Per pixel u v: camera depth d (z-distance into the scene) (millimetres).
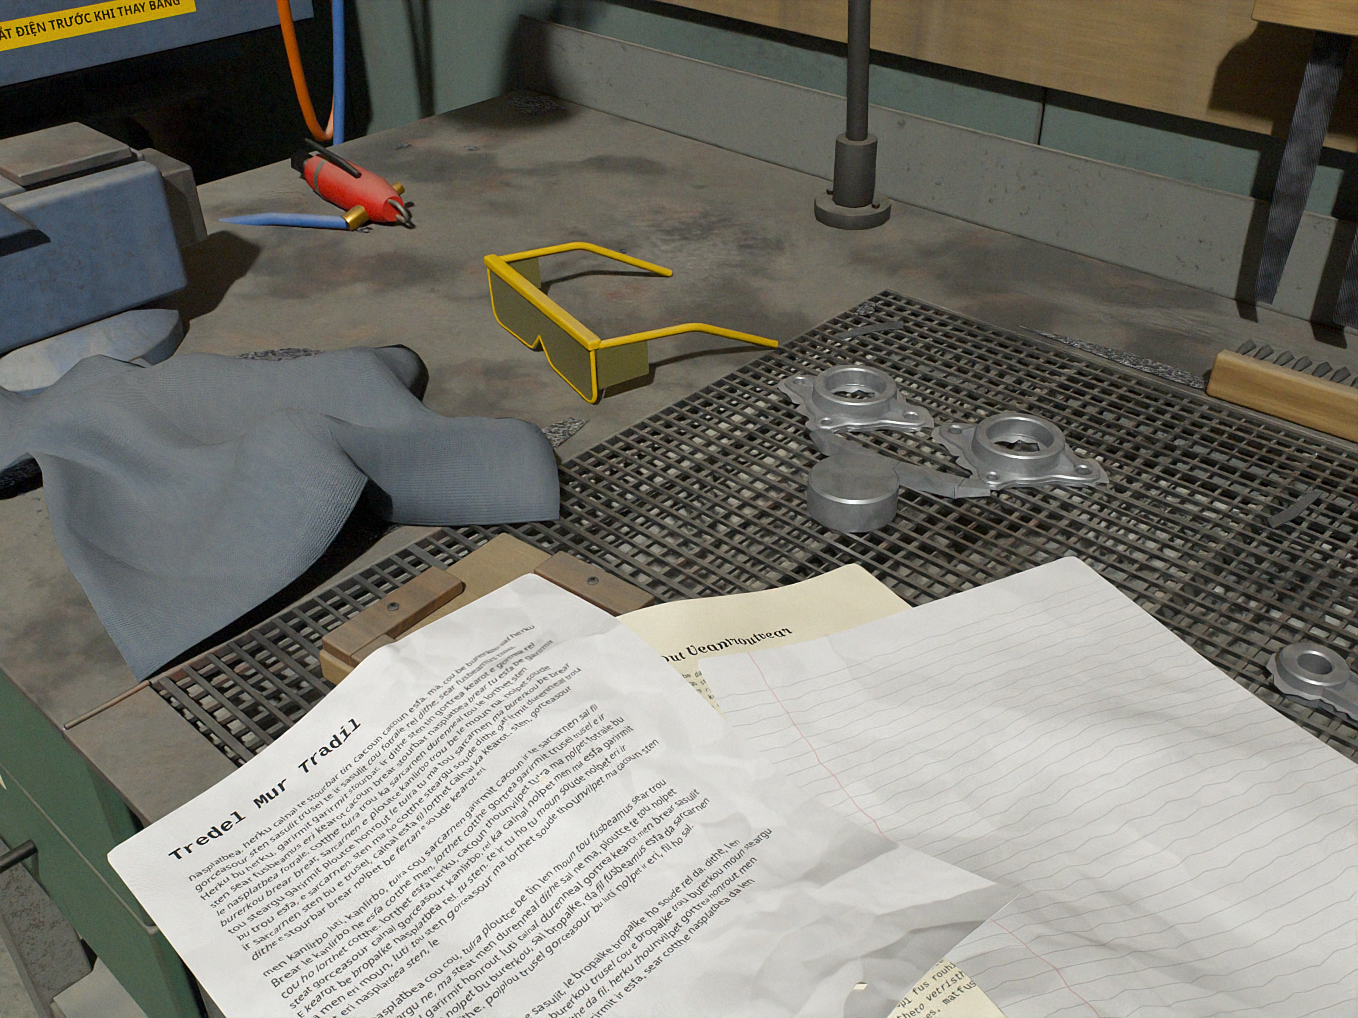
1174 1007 426
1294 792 518
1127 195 926
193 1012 741
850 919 467
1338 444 750
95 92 1361
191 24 1238
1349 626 739
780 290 928
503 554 647
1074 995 421
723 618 605
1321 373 766
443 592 611
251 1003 460
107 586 621
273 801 532
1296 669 573
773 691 575
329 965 471
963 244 989
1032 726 551
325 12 1551
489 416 789
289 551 630
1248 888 485
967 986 426
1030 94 967
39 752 694
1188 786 519
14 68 1142
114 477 700
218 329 890
